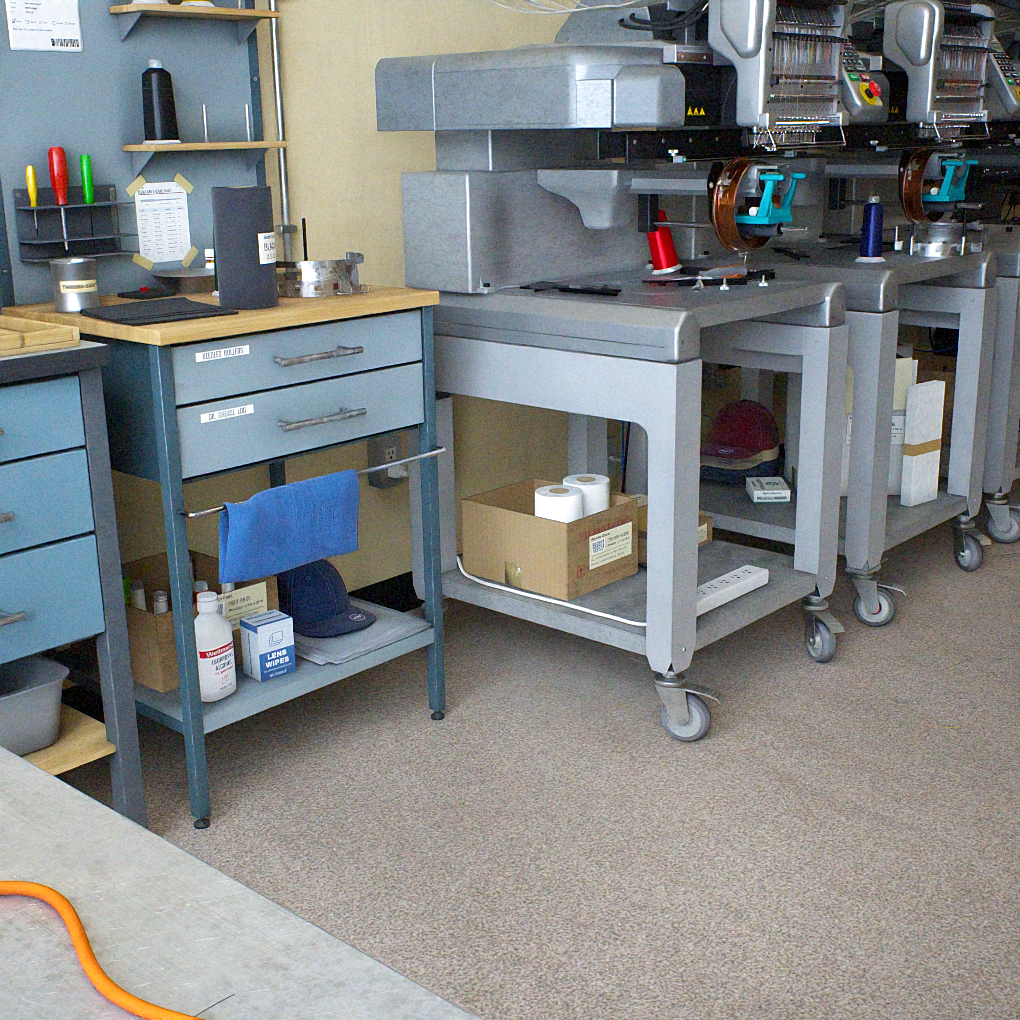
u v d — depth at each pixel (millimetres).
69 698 2669
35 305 2397
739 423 3652
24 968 542
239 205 2237
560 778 2478
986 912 2037
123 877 607
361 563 3204
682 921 2028
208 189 2657
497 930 2014
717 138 2587
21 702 2116
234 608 2472
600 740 2627
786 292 2655
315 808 2385
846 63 2653
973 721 2680
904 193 3100
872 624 3182
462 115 2529
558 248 2911
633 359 2454
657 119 2341
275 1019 509
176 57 2554
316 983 529
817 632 2971
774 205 2625
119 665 2154
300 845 2262
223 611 2454
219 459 2218
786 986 1872
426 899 2098
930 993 1851
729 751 2572
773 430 3685
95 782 2494
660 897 2092
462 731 2677
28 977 537
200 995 523
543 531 2783
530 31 3319
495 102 2468
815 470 2864
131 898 590
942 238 3381
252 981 531
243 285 2273
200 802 2306
